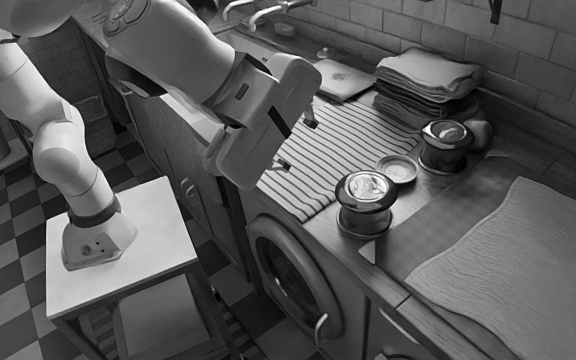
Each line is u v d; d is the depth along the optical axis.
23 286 1.848
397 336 0.873
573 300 0.599
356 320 1.025
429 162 0.882
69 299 0.925
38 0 0.492
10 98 0.715
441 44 1.093
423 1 1.037
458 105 0.945
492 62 0.988
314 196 0.854
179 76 0.426
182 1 0.478
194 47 0.415
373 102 1.119
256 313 1.658
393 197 0.722
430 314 0.625
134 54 0.399
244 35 1.683
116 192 2.351
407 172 0.879
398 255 0.713
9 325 1.675
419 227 0.758
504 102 0.989
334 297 1.102
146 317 1.312
